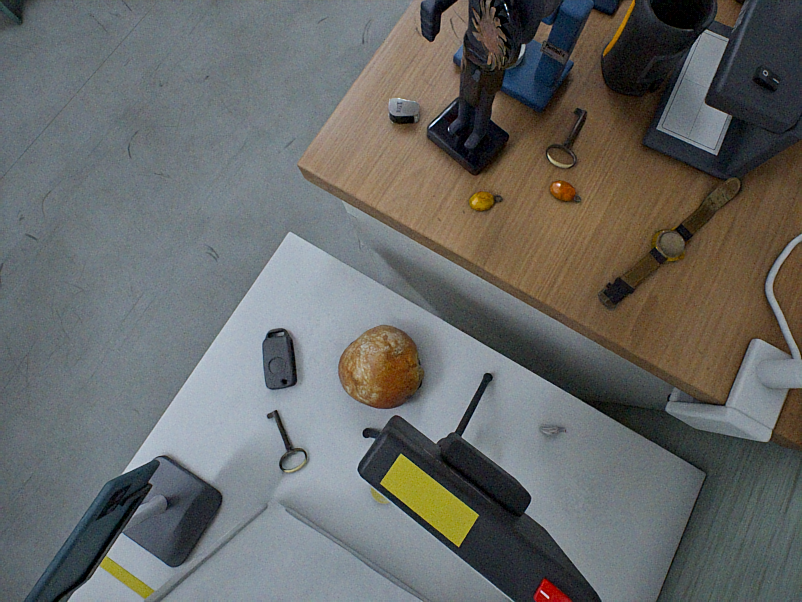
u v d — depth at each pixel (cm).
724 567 40.2
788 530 36.4
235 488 47.5
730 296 40.6
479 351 51.1
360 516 46.9
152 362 127.0
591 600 19.4
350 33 153.9
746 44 35.2
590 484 47.8
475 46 31.1
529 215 42.3
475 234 41.8
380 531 46.6
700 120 43.6
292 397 49.8
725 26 46.2
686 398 45.6
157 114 146.0
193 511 46.1
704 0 39.3
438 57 46.4
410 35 47.0
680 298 40.5
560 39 38.0
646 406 65.9
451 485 20.6
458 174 43.3
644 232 42.0
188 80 149.0
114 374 126.2
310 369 50.5
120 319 129.9
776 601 34.3
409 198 42.6
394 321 51.9
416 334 51.5
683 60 45.2
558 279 40.8
